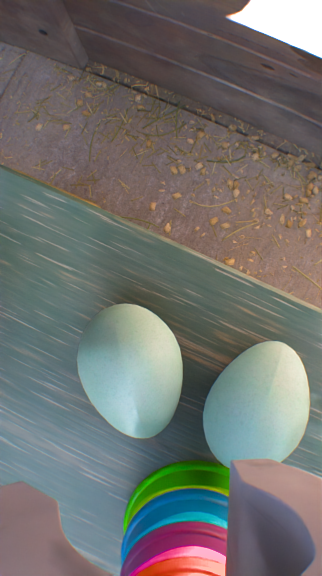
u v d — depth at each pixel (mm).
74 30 830
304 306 361
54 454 363
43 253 371
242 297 363
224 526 272
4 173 376
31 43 907
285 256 911
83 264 370
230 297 364
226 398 310
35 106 947
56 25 781
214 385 327
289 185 917
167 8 639
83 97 944
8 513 129
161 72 864
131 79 942
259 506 140
